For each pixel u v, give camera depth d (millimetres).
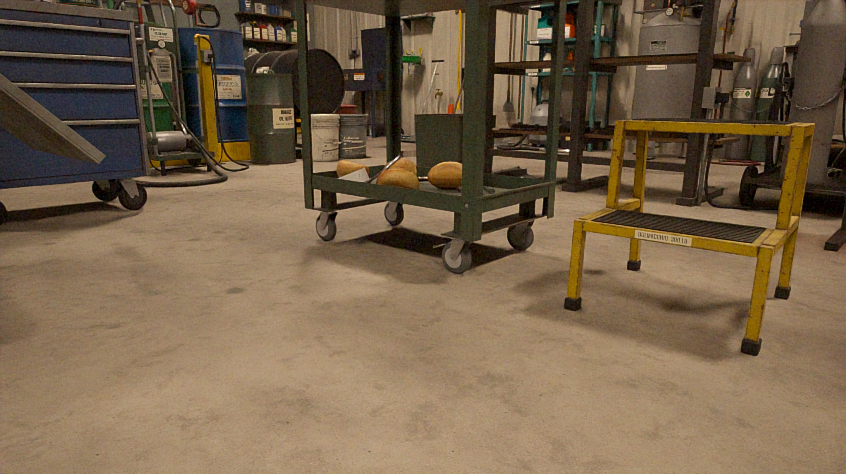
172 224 2344
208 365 1116
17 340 1224
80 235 2149
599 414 951
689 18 4740
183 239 2099
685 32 4712
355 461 824
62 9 2248
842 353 1187
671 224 1319
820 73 2469
